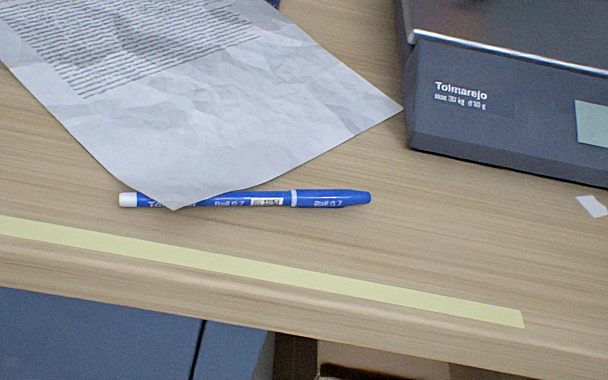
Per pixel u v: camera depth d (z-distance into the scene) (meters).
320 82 0.508
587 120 0.486
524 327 0.385
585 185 0.492
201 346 0.453
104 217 0.373
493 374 1.032
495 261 0.418
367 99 0.506
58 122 0.417
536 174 0.489
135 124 0.429
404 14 0.526
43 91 0.431
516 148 0.466
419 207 0.437
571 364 0.392
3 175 0.379
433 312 0.379
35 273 0.359
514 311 0.392
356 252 0.397
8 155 0.390
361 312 0.370
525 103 0.483
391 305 0.375
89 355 0.464
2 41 0.454
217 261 0.369
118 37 0.485
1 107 0.415
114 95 0.442
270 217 0.401
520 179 0.481
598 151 0.478
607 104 0.497
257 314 0.375
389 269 0.393
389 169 0.456
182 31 0.509
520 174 0.485
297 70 0.510
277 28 0.542
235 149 0.434
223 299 0.367
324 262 0.386
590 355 0.385
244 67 0.495
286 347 1.023
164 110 0.443
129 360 0.467
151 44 0.489
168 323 0.436
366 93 0.511
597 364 0.390
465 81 0.481
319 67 0.521
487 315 0.385
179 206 0.369
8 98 0.422
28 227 0.357
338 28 0.570
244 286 0.362
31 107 0.421
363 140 0.472
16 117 0.412
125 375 0.480
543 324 0.391
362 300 0.373
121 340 0.451
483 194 0.460
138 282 0.360
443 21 0.512
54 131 0.411
